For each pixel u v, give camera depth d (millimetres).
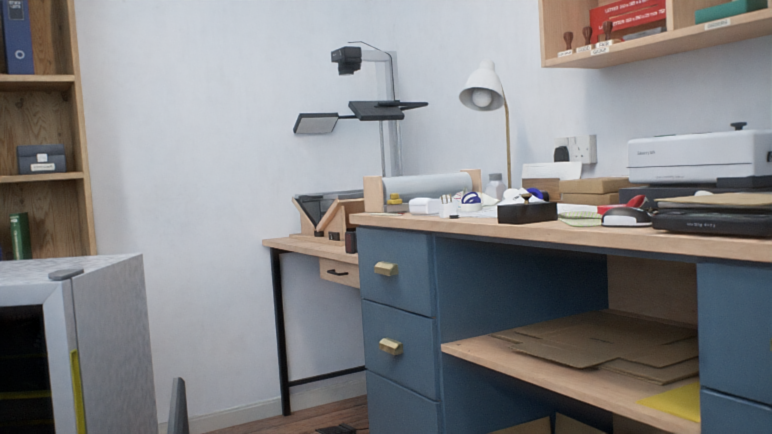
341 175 3141
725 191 1416
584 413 2044
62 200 2561
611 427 2101
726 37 1598
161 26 2737
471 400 1841
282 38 2983
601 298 2061
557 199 1999
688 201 1163
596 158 2088
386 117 2505
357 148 3176
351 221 2096
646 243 1153
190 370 2841
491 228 1510
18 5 2241
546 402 1970
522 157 2382
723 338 1060
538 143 2307
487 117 2528
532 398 1944
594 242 1253
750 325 1020
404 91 3005
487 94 2084
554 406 1985
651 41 1620
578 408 2032
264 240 2938
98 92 2634
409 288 1863
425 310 1802
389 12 3054
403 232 1865
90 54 2615
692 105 1793
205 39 2823
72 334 1376
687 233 1129
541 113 2282
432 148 2857
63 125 2554
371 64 3196
